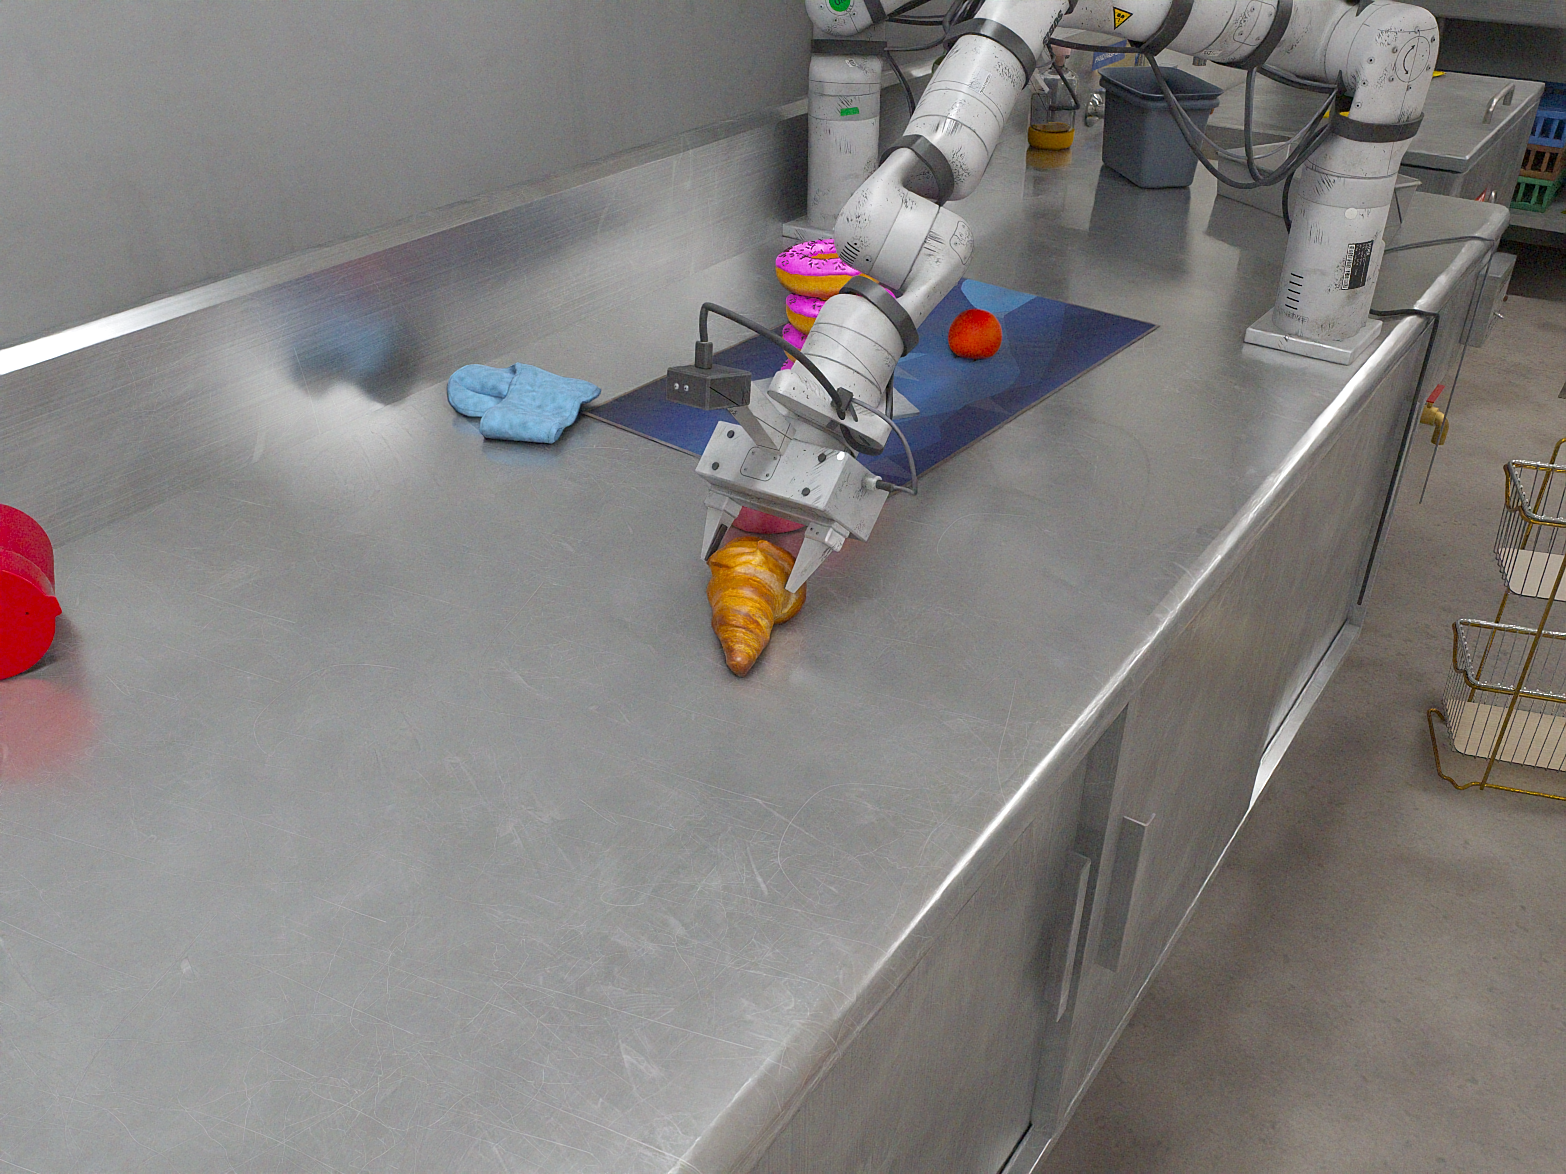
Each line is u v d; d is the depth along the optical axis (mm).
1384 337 1459
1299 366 1388
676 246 1596
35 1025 661
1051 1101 1407
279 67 1127
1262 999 1824
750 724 870
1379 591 2725
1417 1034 1772
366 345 1260
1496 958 1885
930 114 1009
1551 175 4034
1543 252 4634
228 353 1140
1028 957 1211
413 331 1302
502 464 1193
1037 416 1281
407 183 1275
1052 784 843
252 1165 595
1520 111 2853
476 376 1285
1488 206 1896
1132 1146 1629
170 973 690
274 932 715
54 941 709
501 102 1340
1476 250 1743
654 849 770
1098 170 2060
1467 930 1930
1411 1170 1599
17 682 910
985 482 1163
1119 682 920
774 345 1433
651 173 1518
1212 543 1072
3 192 975
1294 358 1406
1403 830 2113
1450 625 2617
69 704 889
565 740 856
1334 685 2447
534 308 1430
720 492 1005
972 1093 1198
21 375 1000
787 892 740
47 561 945
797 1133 860
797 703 890
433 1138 607
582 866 758
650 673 919
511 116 1356
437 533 1086
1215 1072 1722
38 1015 667
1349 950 1899
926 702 890
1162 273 1641
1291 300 1410
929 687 905
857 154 1682
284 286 1165
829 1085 881
